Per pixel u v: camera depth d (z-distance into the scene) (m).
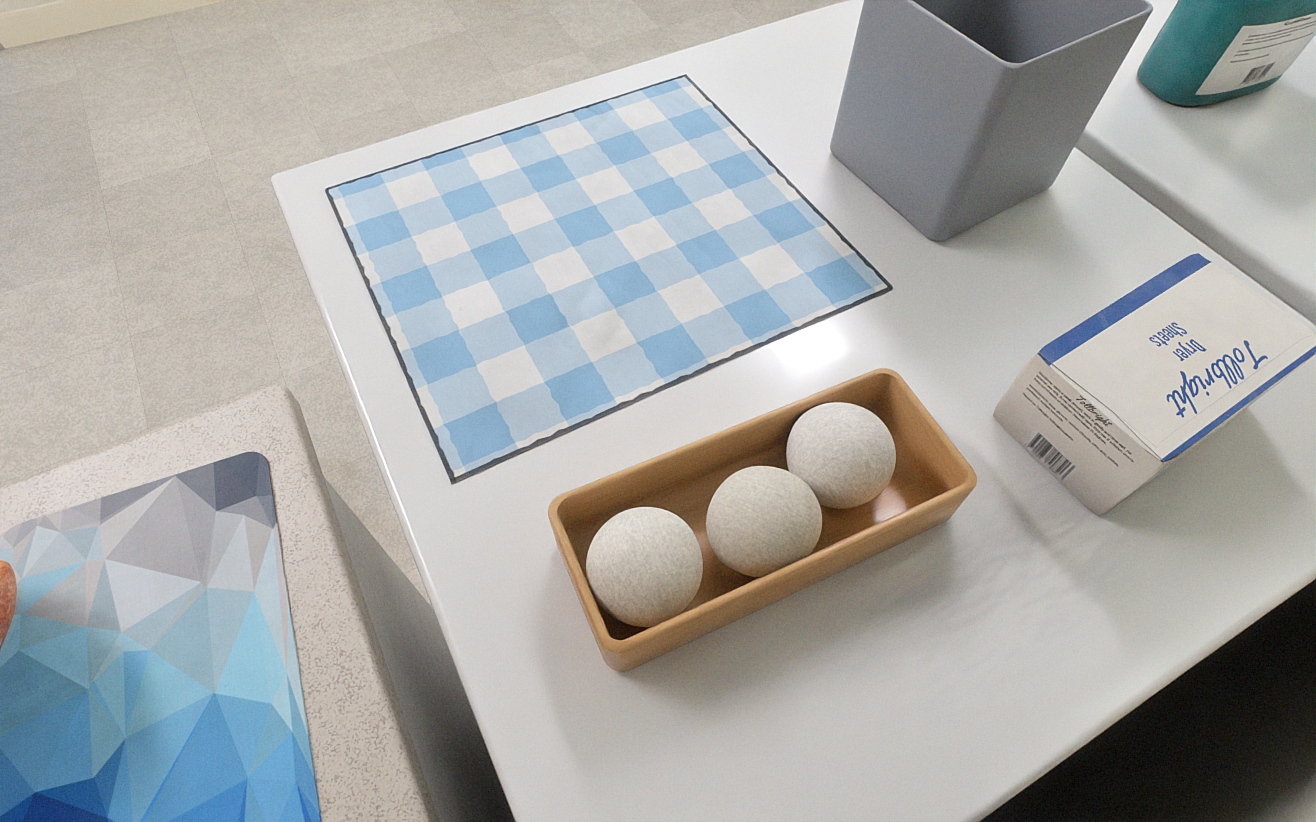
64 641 0.480
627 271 0.587
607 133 0.685
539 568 0.451
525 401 0.518
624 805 0.380
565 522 0.443
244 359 1.747
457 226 0.615
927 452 0.467
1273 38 0.665
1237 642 1.148
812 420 0.441
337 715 0.458
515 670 0.417
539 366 0.535
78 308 1.829
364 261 0.591
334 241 0.605
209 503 0.536
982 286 0.584
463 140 0.679
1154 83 0.719
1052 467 0.485
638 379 0.529
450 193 0.637
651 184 0.645
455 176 0.650
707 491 0.475
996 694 0.412
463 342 0.547
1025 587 0.447
